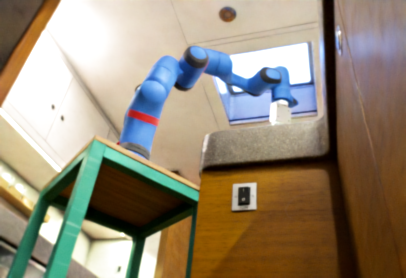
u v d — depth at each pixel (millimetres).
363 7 291
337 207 714
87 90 2451
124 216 1285
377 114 282
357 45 342
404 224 232
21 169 2204
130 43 2136
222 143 870
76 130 2291
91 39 2141
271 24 1953
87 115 2424
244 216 757
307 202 737
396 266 272
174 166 3063
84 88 2420
